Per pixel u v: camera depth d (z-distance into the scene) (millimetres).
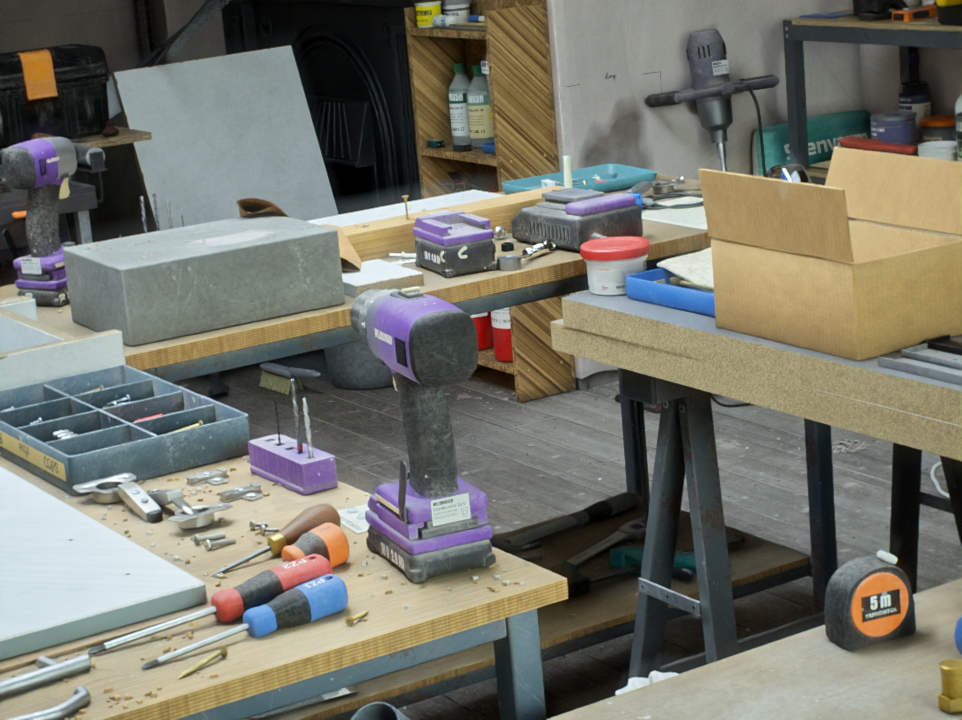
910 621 1803
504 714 1826
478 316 5608
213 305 2723
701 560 2802
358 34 6069
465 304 2929
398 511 1806
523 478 4802
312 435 5305
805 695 1705
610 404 5346
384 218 3170
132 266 2662
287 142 5960
